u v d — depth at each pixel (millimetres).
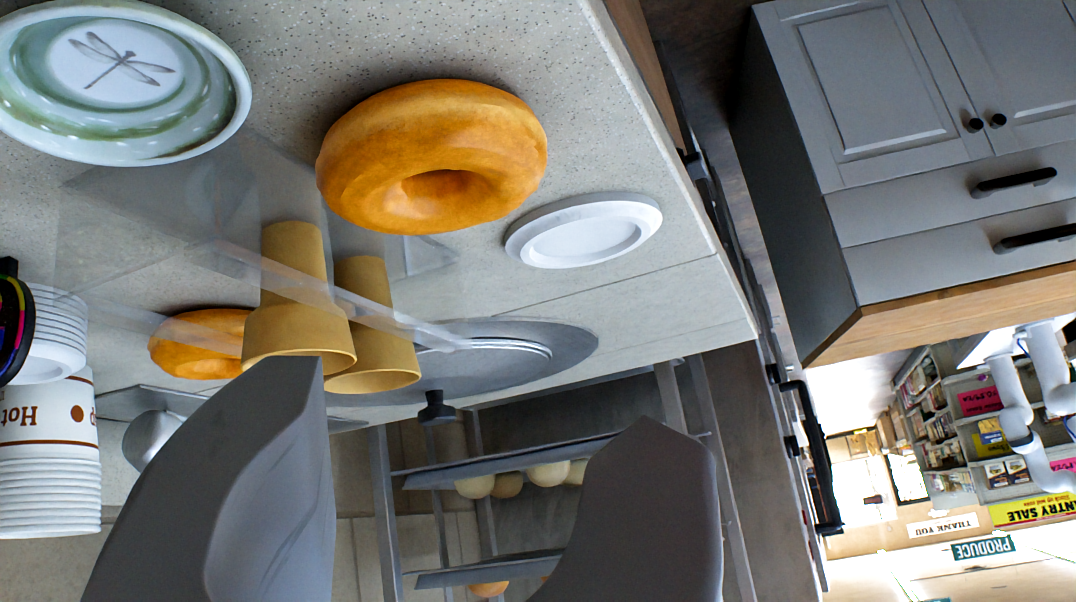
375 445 1226
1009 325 1815
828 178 1512
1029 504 5437
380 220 337
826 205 1499
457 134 283
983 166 1430
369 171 295
